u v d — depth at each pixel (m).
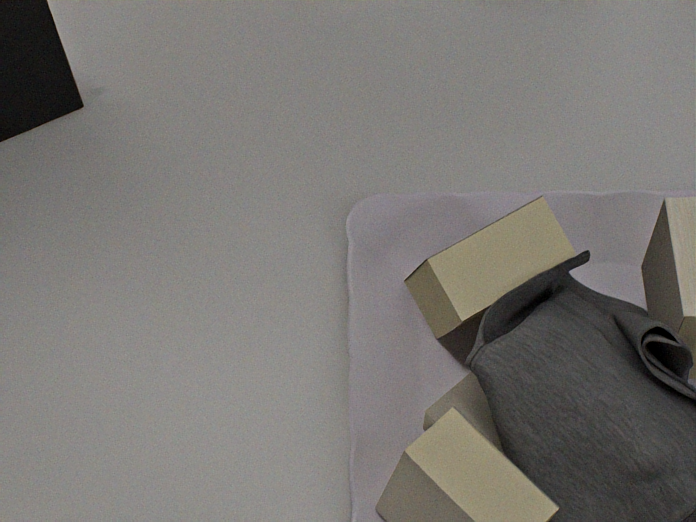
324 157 0.995
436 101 1.013
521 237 0.867
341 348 0.939
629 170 0.992
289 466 0.907
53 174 0.989
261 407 0.923
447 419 0.823
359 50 1.030
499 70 1.023
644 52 1.030
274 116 1.008
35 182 0.987
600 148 0.999
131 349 0.938
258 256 0.965
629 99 1.014
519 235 0.867
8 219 0.975
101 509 0.896
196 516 0.894
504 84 1.019
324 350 0.938
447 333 0.938
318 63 1.025
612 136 1.002
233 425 0.918
